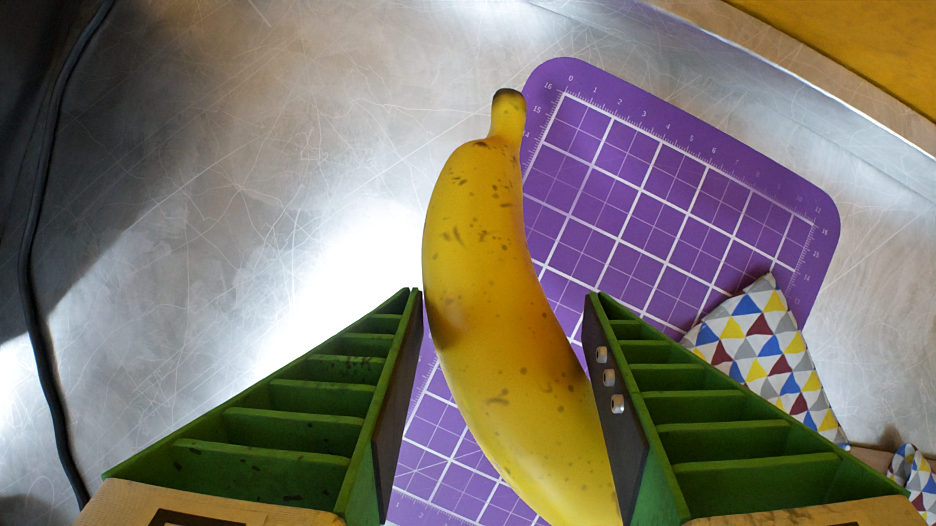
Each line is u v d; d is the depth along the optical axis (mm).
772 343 239
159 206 259
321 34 254
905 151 210
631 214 247
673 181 246
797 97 220
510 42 251
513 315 129
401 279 255
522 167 249
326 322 256
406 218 254
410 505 254
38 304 263
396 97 253
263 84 255
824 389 248
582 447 121
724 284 246
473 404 126
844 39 191
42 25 237
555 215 249
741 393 95
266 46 255
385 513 92
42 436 264
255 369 258
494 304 129
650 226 247
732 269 246
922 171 217
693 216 246
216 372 259
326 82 254
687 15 205
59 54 259
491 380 124
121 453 262
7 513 267
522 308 131
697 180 246
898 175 236
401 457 253
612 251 248
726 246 246
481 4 251
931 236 244
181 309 259
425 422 253
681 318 247
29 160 261
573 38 250
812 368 240
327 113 254
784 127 246
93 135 259
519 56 251
